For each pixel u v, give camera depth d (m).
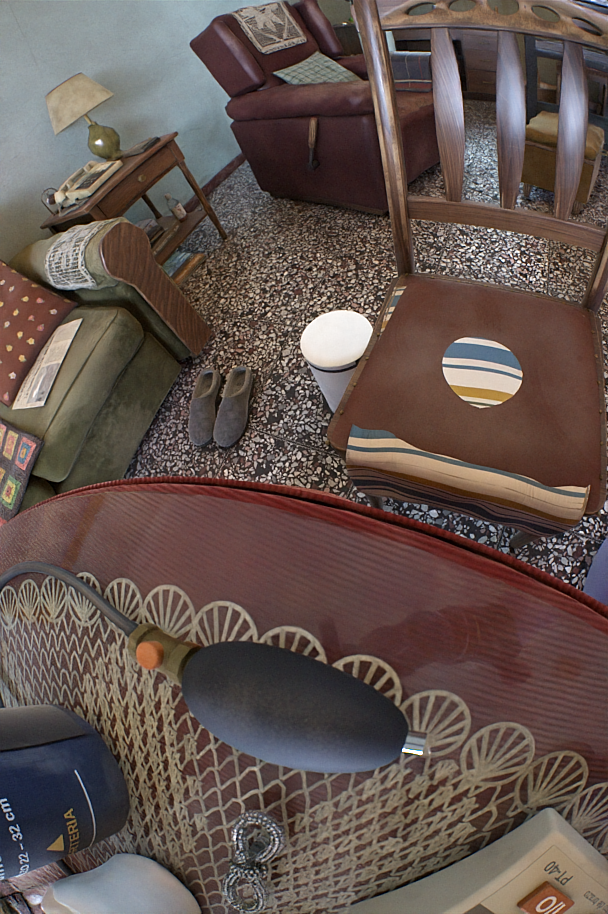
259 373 1.184
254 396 1.154
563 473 0.402
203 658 0.122
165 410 1.246
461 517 0.851
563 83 0.215
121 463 1.065
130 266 0.831
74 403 0.819
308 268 1.325
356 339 0.785
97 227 0.747
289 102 0.944
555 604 0.135
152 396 1.106
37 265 0.867
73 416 0.827
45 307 0.878
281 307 1.277
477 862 0.076
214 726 0.104
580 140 0.271
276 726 0.098
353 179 1.190
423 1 0.188
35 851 0.060
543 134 0.870
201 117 1.547
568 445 0.407
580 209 1.067
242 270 1.436
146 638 0.140
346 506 0.189
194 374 1.270
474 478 0.445
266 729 0.098
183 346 1.148
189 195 1.786
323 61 1.043
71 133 0.998
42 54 0.594
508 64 0.229
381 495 0.632
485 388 0.469
